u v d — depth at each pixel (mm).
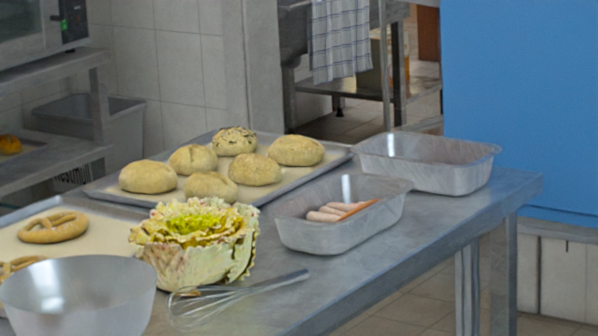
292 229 2320
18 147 4435
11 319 1913
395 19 5692
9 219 2542
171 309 2037
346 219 2285
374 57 6039
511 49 2805
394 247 2339
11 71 4197
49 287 2047
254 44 4711
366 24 5407
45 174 4268
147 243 2144
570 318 4236
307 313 2098
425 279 4621
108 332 1885
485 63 2848
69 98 5033
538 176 2656
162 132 5013
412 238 2374
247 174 2666
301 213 2415
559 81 2761
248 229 2179
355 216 2296
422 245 2340
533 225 2912
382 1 5086
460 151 2664
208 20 4754
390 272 2260
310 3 5104
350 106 6726
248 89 4727
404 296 4496
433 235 2382
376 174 2500
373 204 2347
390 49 6063
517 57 2802
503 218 2667
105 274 2060
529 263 4255
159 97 4978
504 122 2859
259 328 2055
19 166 4318
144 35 4942
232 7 4661
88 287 2063
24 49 4131
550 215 2860
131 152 4878
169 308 2040
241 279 2231
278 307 2126
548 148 2815
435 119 5359
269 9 4753
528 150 2844
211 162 2761
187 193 2589
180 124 4953
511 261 2699
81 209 2598
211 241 2141
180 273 2141
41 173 4254
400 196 2421
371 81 6084
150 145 5065
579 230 2841
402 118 5897
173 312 2035
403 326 4274
